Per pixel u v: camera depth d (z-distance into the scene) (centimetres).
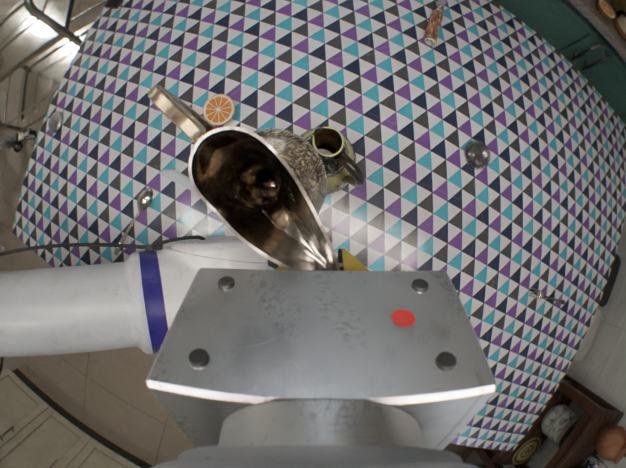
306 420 5.9
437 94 64.6
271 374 7.4
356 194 66.6
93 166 65.2
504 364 71.0
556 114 64.8
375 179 66.3
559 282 69.1
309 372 7.5
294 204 14.4
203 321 9.0
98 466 119.8
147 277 36.5
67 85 62.8
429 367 7.4
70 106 63.5
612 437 53.2
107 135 64.6
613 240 68.3
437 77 64.2
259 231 14.3
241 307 9.6
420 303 9.6
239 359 7.8
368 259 67.8
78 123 64.0
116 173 65.5
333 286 10.5
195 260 40.0
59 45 108.3
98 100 63.6
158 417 147.0
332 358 7.9
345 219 67.0
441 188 66.6
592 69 67.3
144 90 63.8
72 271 33.7
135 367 143.9
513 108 64.8
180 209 66.5
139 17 61.5
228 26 62.6
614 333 90.0
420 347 8.0
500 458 98.1
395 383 7.1
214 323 8.9
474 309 69.3
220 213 14.1
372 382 7.2
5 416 98.7
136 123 64.5
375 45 63.5
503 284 68.8
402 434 6.0
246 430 6.1
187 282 38.8
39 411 124.7
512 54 63.3
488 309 69.3
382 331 8.6
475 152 62.8
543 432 93.0
